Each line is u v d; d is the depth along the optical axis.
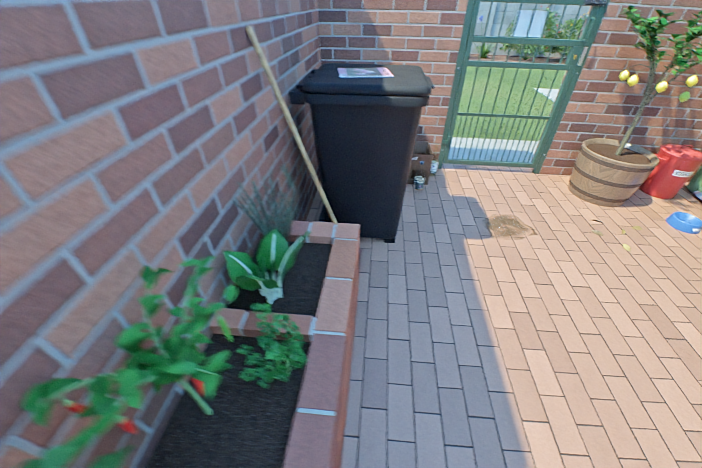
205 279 0.935
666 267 1.902
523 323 1.572
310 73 1.793
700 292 1.737
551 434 1.166
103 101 0.547
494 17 8.173
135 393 0.486
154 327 0.719
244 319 0.992
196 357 0.578
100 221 0.558
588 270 1.879
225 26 0.955
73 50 0.484
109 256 0.583
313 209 2.388
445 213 2.359
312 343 0.920
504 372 1.365
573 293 1.732
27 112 0.425
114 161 0.581
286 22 1.541
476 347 1.464
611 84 2.363
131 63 0.604
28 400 0.421
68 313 0.505
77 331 0.523
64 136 0.481
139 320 0.670
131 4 0.591
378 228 1.975
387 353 1.437
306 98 1.444
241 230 1.173
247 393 0.843
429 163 2.578
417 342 1.484
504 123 4.062
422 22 2.225
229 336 0.664
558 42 2.224
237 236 1.141
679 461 1.085
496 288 1.760
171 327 0.783
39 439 0.462
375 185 1.753
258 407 0.814
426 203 2.469
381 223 1.944
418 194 2.579
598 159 2.303
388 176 1.705
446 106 2.587
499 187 2.687
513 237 2.133
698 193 2.545
